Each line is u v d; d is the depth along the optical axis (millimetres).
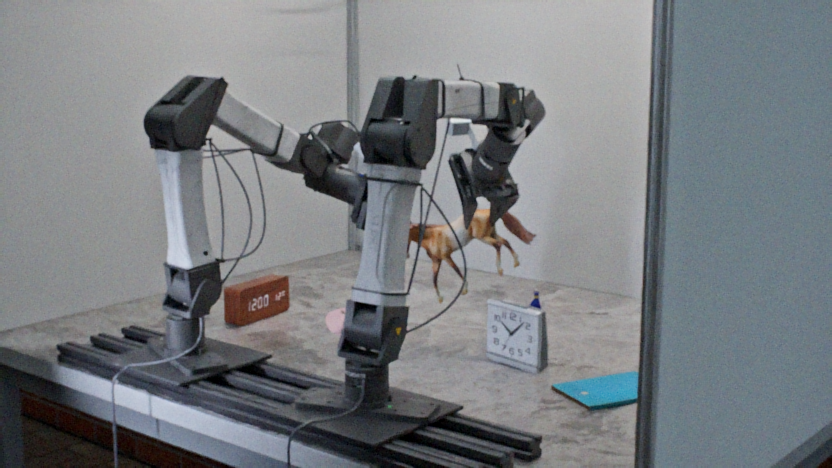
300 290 2517
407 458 1535
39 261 2243
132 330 2098
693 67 1243
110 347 2029
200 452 1802
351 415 1654
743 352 1441
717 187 1325
